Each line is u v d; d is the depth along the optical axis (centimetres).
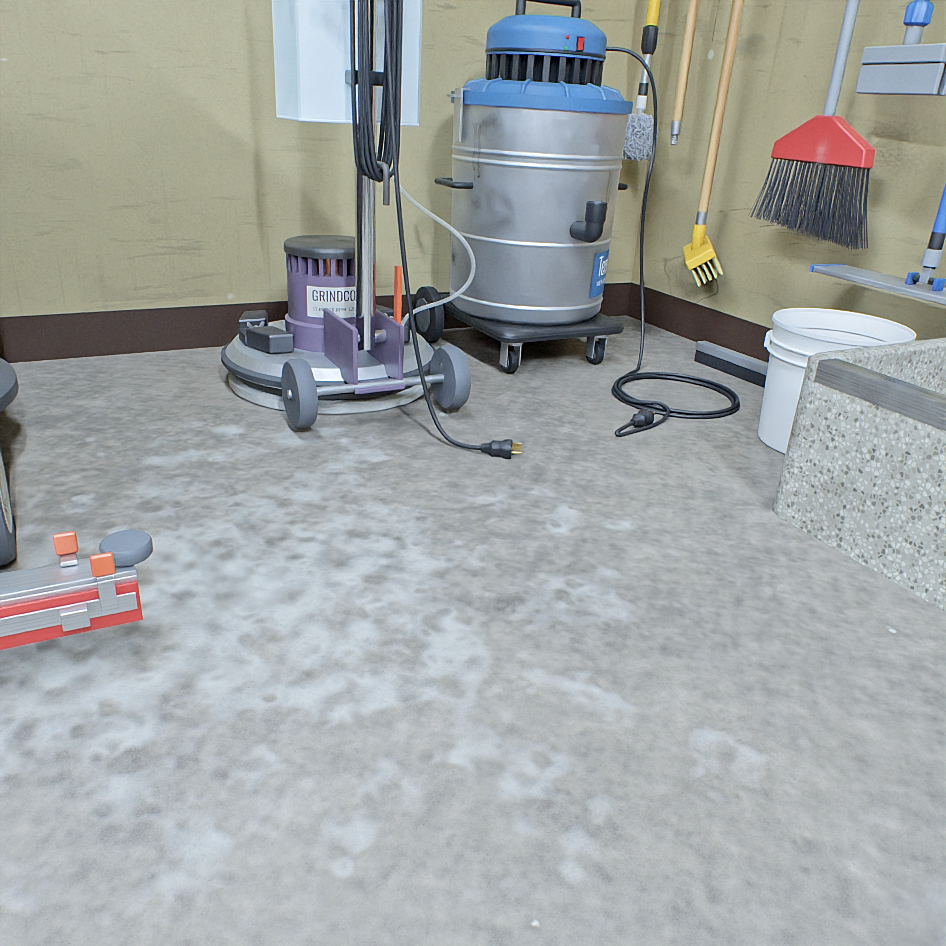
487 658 90.0
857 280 156.7
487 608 98.9
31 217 165.2
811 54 177.3
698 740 79.9
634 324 236.7
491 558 109.9
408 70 139.0
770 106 189.0
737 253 204.8
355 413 157.3
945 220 143.6
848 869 66.9
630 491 131.8
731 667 90.9
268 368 154.4
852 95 170.1
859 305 176.3
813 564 113.2
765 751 79.0
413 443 145.2
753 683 88.5
